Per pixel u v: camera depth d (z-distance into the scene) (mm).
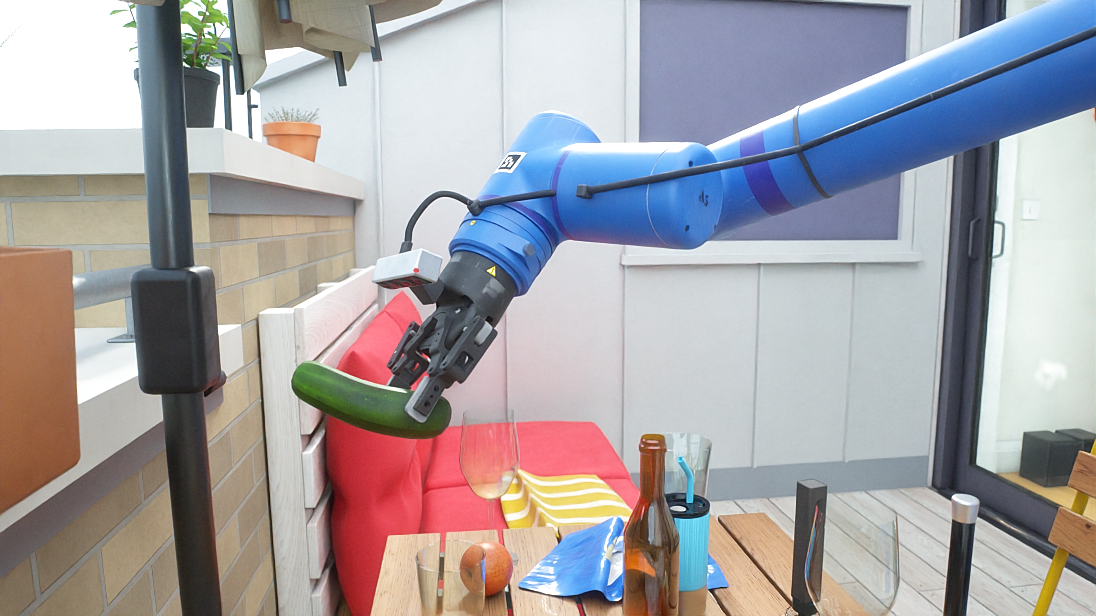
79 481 688
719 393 2887
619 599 839
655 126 2743
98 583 726
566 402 2809
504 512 1744
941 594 2170
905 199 2888
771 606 828
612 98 2679
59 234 1064
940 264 2941
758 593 858
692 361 2854
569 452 2253
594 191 659
